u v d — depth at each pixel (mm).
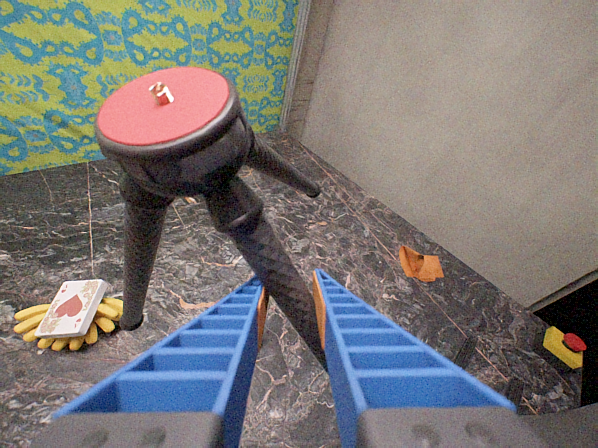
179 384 64
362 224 844
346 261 710
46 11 529
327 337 101
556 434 276
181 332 85
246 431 403
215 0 714
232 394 62
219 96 92
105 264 544
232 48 828
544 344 615
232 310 105
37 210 599
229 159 92
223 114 87
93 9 572
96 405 59
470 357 565
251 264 121
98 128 87
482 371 569
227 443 58
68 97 637
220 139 88
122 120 88
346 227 814
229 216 104
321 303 113
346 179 1026
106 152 96
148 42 674
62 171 704
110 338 450
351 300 117
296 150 1102
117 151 82
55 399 379
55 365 407
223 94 92
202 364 75
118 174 746
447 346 594
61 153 700
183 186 95
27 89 581
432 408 55
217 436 51
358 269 699
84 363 417
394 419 52
